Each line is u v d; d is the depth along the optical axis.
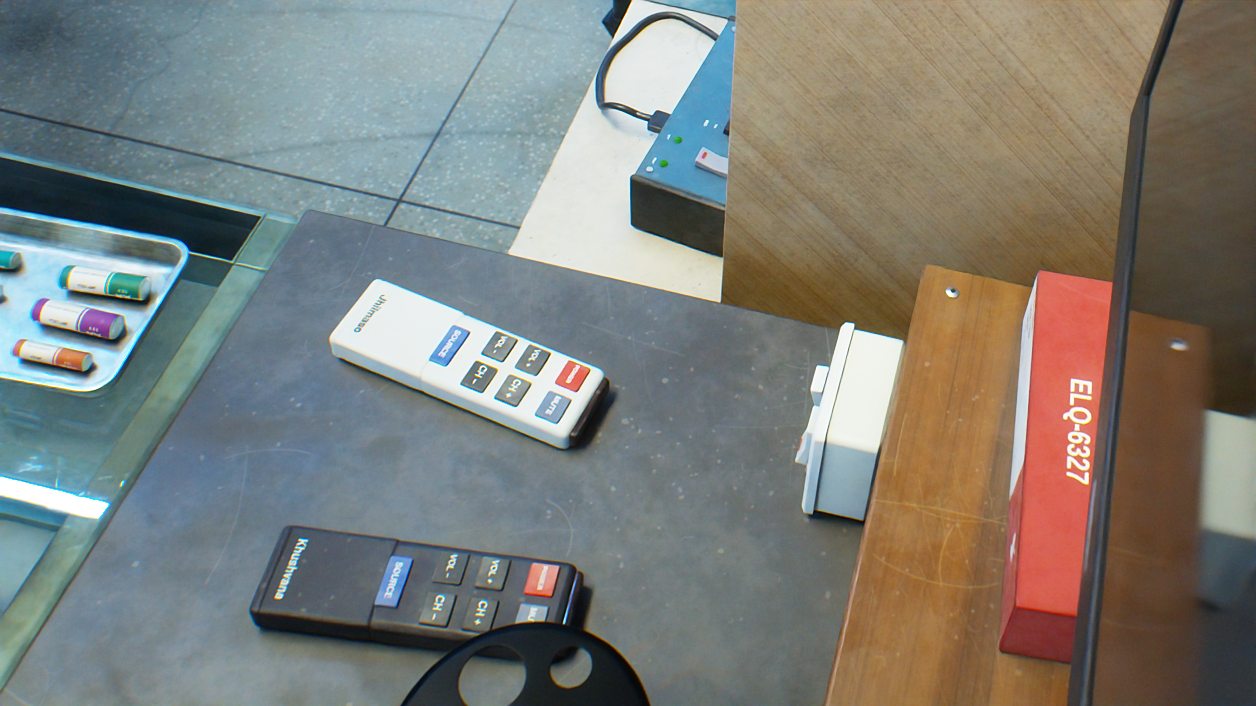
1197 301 0.445
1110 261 0.952
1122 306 0.602
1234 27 0.488
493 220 2.051
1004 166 0.907
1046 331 0.779
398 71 2.217
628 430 0.864
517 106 2.204
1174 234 0.517
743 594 0.805
